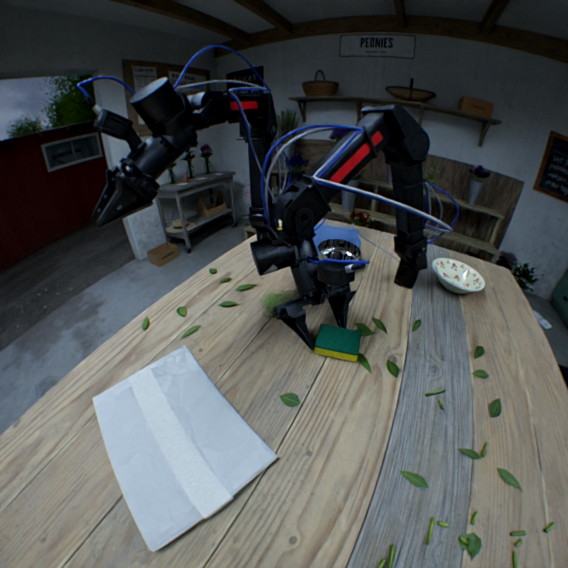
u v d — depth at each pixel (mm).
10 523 106
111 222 251
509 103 1276
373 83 1799
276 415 313
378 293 558
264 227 675
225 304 512
